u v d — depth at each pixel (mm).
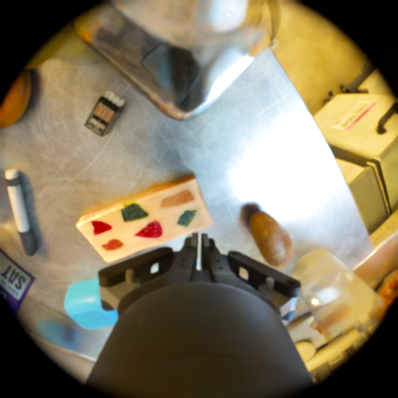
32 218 246
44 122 197
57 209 246
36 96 182
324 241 355
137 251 298
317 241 352
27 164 213
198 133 230
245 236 317
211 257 130
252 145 247
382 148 587
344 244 372
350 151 721
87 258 290
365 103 782
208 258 129
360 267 463
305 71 1016
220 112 223
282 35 914
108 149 223
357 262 413
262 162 260
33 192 230
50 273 294
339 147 780
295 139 252
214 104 218
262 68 206
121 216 245
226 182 266
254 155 254
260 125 237
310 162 271
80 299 285
